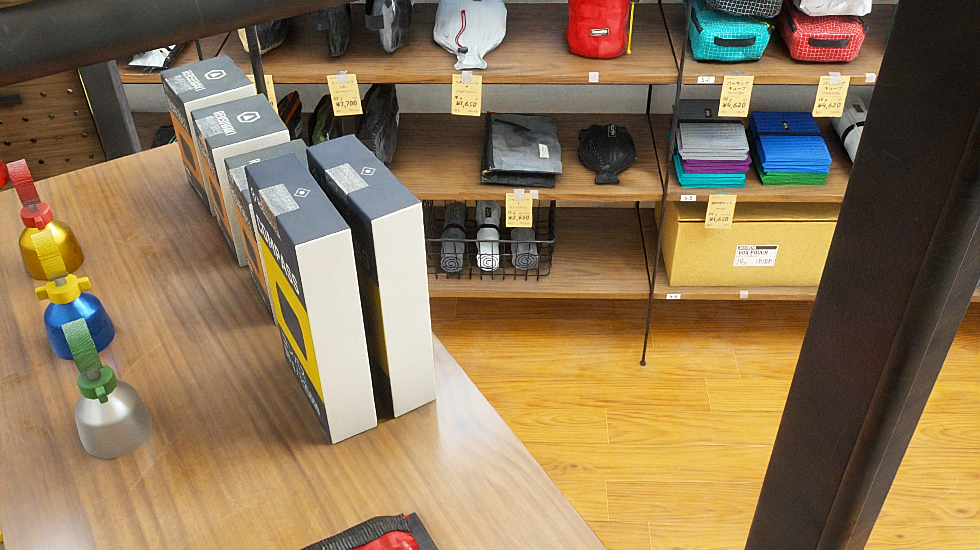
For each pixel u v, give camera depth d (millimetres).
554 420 2066
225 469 443
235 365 497
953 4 196
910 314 212
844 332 259
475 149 2034
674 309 2348
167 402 477
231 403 476
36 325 524
